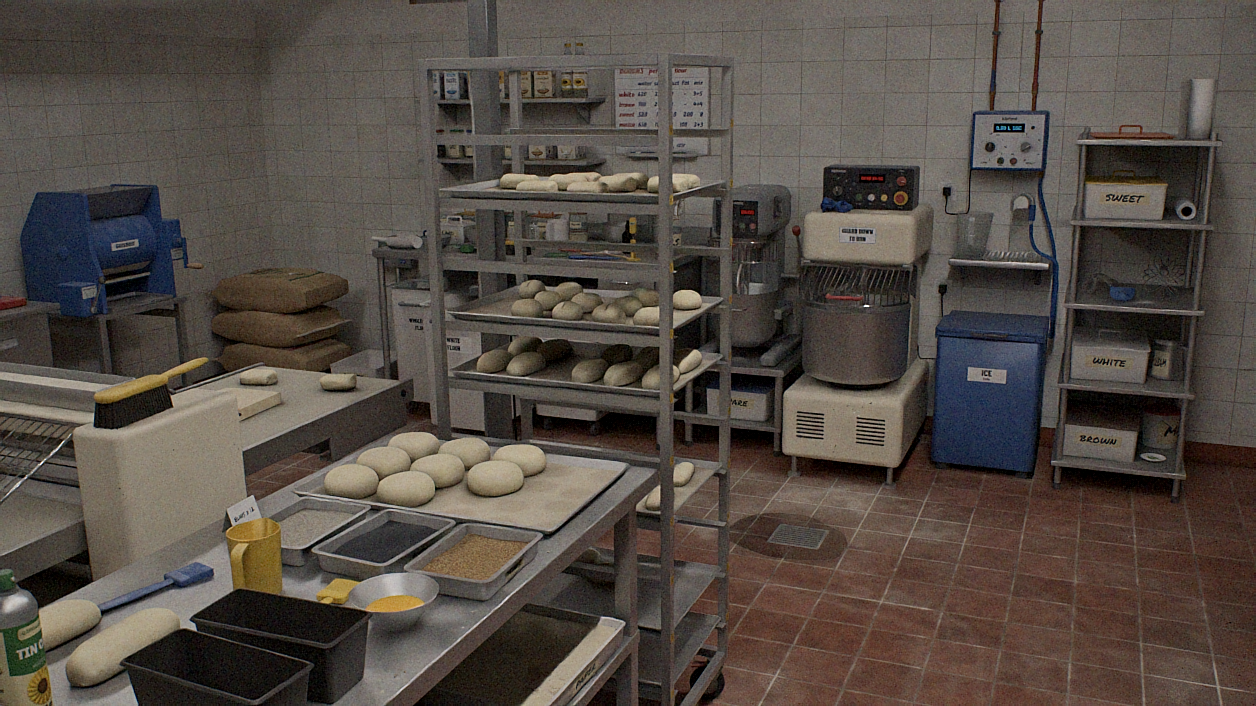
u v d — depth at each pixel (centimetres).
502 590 186.2
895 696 316.2
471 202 264.7
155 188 530.0
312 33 638.7
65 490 230.1
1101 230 498.8
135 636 163.0
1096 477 488.2
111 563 211.4
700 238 571.9
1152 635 348.4
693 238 573.4
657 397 259.5
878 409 469.0
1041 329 477.0
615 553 245.5
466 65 254.4
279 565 184.9
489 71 302.8
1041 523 438.4
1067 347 460.2
